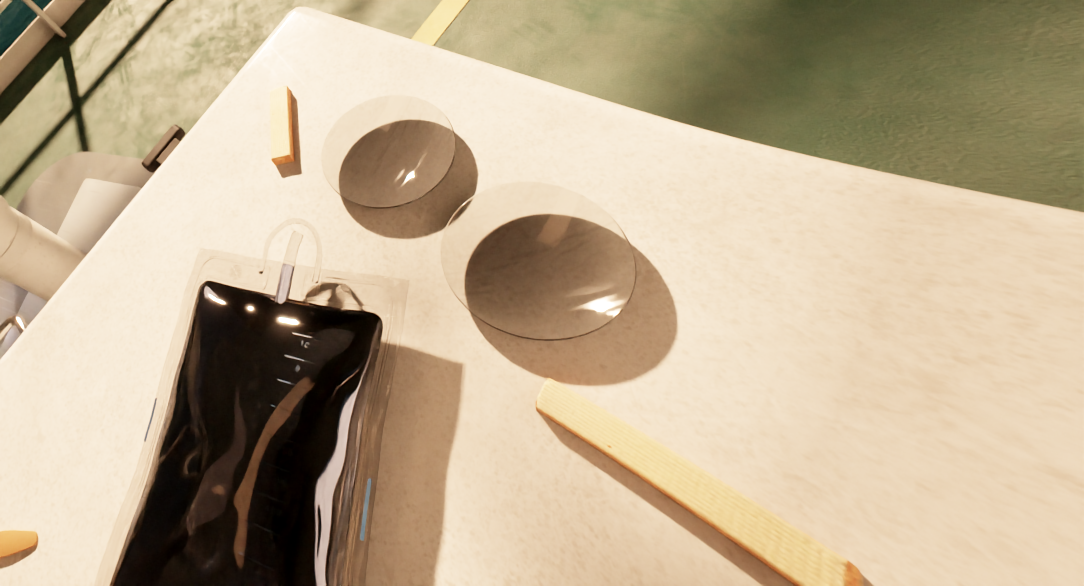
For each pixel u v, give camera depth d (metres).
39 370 0.540
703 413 0.312
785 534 0.284
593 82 1.030
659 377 0.323
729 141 0.368
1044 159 0.798
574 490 0.316
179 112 1.543
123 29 1.910
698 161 0.366
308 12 0.617
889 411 0.298
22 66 2.105
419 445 0.358
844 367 0.306
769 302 0.323
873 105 0.859
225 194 0.538
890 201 0.330
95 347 0.521
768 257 0.332
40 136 1.819
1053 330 0.302
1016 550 0.281
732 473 0.301
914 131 0.834
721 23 0.985
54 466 0.478
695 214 0.353
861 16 0.920
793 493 0.294
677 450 0.309
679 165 0.370
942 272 0.315
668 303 0.337
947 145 0.820
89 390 0.500
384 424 0.373
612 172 0.385
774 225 0.338
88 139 1.684
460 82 0.478
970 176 0.801
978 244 0.317
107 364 0.505
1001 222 0.319
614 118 0.403
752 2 0.983
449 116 0.466
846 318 0.313
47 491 0.469
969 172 0.803
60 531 0.446
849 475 0.293
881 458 0.294
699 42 0.983
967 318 0.307
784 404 0.306
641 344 0.333
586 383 0.335
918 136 0.830
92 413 0.487
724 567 0.292
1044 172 0.792
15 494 0.483
